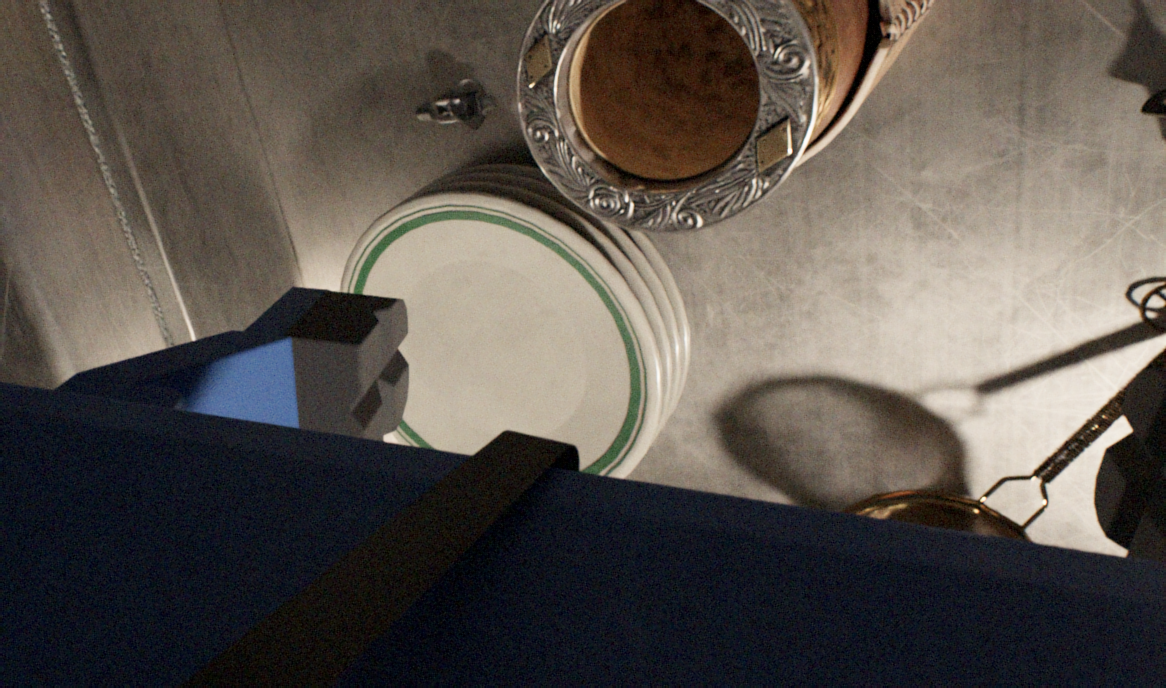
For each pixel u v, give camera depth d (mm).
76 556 54
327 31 476
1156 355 321
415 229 437
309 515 56
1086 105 308
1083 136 312
